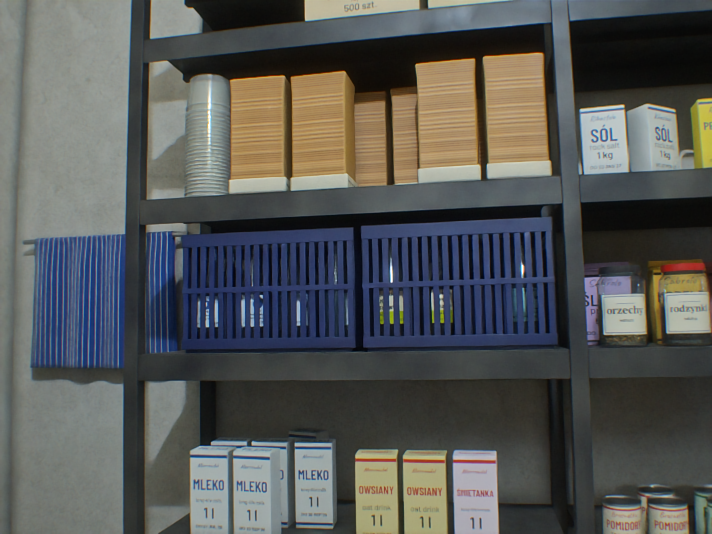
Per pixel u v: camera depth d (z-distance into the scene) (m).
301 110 1.440
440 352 1.299
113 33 2.013
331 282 1.389
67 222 1.982
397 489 1.347
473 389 1.716
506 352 1.276
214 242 1.444
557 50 1.308
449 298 1.330
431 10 1.366
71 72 2.028
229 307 1.425
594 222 1.686
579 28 1.464
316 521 1.493
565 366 1.253
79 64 2.026
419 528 1.326
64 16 2.053
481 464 1.316
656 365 1.222
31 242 1.934
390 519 1.341
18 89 2.037
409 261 1.649
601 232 1.692
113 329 1.845
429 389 1.737
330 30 1.404
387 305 1.353
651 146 1.311
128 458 1.398
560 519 1.608
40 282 1.909
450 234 1.341
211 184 1.862
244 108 1.450
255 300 1.416
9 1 1.999
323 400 1.787
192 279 1.446
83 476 1.897
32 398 1.951
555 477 1.620
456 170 1.353
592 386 1.662
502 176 1.329
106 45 2.014
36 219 2.003
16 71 2.029
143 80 1.482
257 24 1.873
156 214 1.439
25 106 2.049
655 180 1.253
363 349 1.492
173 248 1.861
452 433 1.716
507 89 1.346
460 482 1.321
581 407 1.239
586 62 1.660
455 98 1.368
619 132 1.322
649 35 1.482
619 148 1.319
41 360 1.887
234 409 1.831
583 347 1.248
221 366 1.380
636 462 1.625
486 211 1.673
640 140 1.332
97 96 2.003
